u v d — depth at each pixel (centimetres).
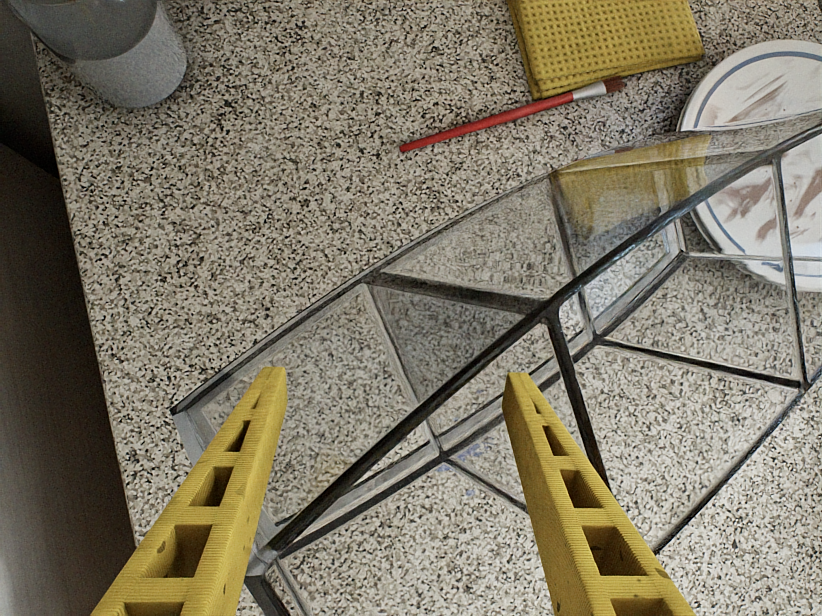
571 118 43.3
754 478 41.3
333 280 39.9
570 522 7.4
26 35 46.3
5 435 41.8
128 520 57.3
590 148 43.1
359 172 41.1
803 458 41.9
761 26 46.0
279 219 40.1
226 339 38.7
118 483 57.1
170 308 38.6
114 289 38.4
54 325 52.5
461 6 43.5
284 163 40.6
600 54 43.3
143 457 37.3
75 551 47.0
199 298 38.9
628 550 7.2
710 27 45.5
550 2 43.5
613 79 43.5
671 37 44.1
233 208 39.8
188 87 40.6
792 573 40.7
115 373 37.7
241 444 9.0
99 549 50.6
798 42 43.0
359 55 42.2
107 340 37.9
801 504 41.4
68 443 49.9
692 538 40.3
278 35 41.7
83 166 39.1
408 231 40.9
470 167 42.0
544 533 8.1
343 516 18.8
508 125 42.7
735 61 42.4
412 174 41.5
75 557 46.7
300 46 41.8
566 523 7.4
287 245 39.9
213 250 39.3
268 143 40.7
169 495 37.1
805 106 43.8
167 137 40.0
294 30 41.9
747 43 45.6
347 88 41.8
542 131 42.9
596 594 6.5
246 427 9.1
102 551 51.1
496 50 43.3
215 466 8.0
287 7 42.1
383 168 41.3
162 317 38.5
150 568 6.5
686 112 41.4
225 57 41.1
